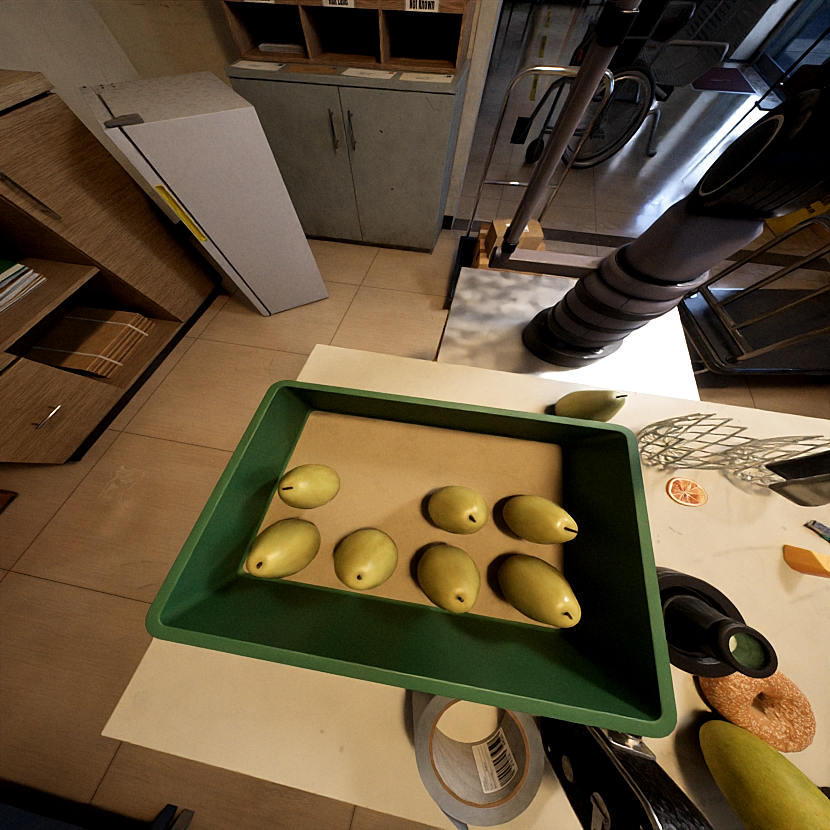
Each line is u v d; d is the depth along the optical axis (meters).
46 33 1.051
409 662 0.187
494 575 0.281
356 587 0.208
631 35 1.579
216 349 1.393
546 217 1.929
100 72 1.216
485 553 0.289
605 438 0.274
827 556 0.277
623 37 0.194
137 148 0.733
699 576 0.287
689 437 0.356
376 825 0.708
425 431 0.351
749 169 0.233
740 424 0.365
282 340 1.421
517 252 0.407
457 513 0.233
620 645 0.206
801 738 0.216
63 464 1.124
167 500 1.064
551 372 0.535
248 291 1.285
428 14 1.005
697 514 0.314
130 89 0.792
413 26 1.038
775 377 1.337
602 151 2.196
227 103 0.750
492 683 0.179
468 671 0.187
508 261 0.407
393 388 0.387
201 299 1.399
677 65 2.144
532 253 0.407
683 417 0.305
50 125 0.772
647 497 0.322
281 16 1.071
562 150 0.262
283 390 0.280
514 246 0.371
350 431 0.350
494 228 1.092
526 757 0.199
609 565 0.234
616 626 0.213
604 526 0.249
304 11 0.944
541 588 0.219
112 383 1.190
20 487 1.082
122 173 0.954
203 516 0.217
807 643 0.263
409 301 1.553
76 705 0.805
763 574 0.288
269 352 1.386
